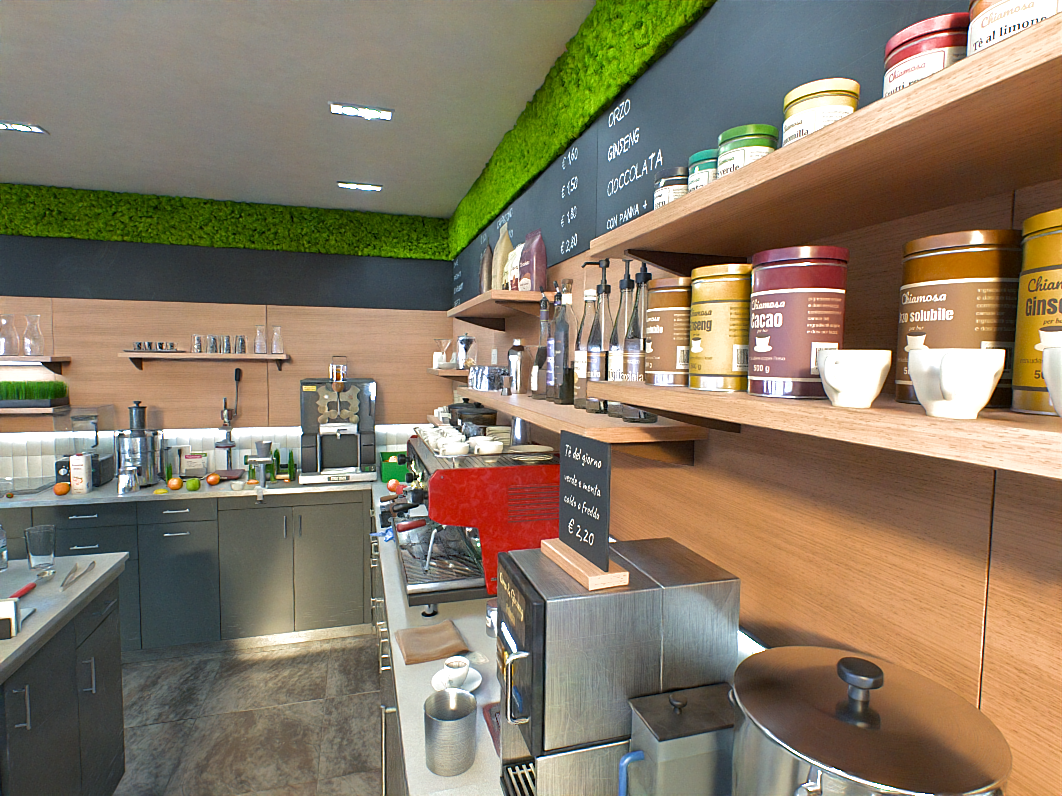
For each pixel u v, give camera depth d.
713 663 0.907
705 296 0.772
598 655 0.848
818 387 0.633
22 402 3.304
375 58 1.929
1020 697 0.618
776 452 0.975
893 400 0.632
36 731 1.680
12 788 1.562
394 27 1.746
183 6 1.653
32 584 1.903
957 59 0.544
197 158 2.939
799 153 0.558
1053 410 0.462
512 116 2.381
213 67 2.003
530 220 2.318
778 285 0.642
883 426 0.471
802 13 0.904
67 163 3.041
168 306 3.699
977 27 0.495
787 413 0.576
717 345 0.762
